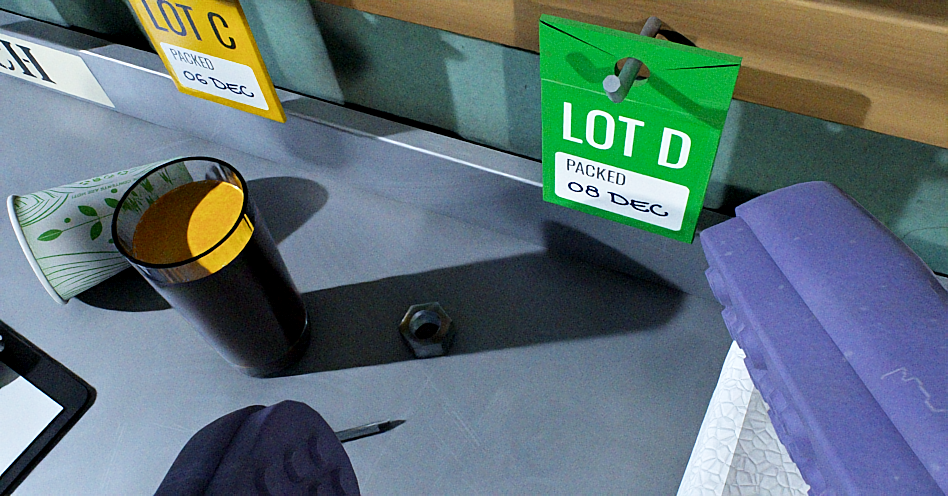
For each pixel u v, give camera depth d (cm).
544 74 34.0
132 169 51.2
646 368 45.8
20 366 49.3
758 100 34.4
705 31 32.6
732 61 29.2
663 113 32.8
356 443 44.7
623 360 46.2
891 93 31.2
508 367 46.6
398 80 48.4
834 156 38.2
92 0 56.3
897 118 32.0
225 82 45.9
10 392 48.1
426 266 51.4
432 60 45.4
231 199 39.9
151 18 43.9
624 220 40.0
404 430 44.9
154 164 51.6
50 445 46.3
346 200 55.4
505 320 48.5
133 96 59.3
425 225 53.4
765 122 38.4
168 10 42.5
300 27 48.3
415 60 46.1
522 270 50.6
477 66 44.2
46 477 45.1
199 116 57.3
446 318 47.1
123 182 49.9
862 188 39.1
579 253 50.0
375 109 52.0
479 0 36.7
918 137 32.3
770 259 5.0
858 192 39.5
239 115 54.5
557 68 33.4
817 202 5.3
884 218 40.2
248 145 57.7
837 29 29.9
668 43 30.1
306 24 47.8
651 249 46.2
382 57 47.2
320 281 51.5
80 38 57.8
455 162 47.6
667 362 45.9
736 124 39.3
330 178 56.3
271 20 49.0
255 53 42.3
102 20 58.0
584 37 31.4
